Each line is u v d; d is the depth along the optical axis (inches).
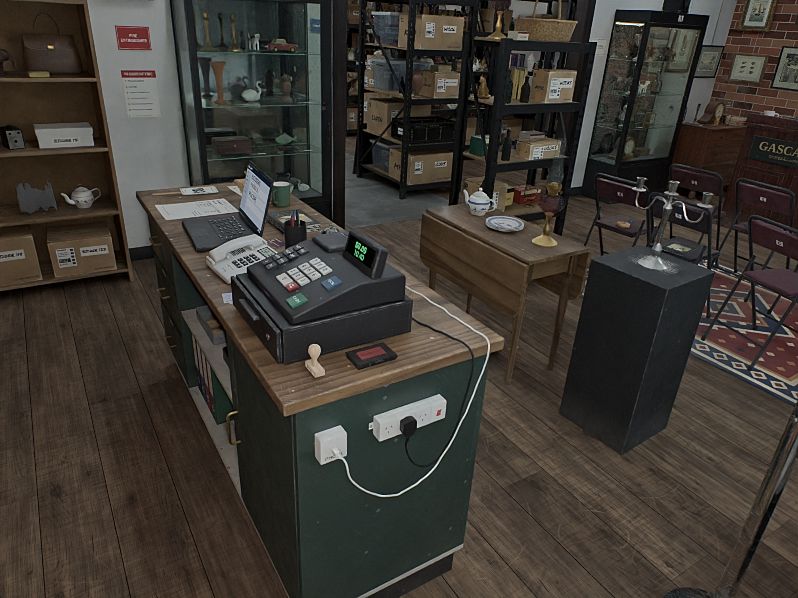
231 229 86.36
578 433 105.40
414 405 59.11
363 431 57.37
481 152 153.74
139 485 88.41
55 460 92.26
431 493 67.68
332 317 55.80
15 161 140.87
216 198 102.63
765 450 103.83
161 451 95.40
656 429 105.47
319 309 54.77
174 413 104.47
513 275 106.72
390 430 57.33
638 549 82.43
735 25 265.25
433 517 69.86
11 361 116.65
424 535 70.37
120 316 135.74
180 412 104.82
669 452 101.94
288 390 51.60
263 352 57.13
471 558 79.55
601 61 232.55
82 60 139.96
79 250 144.12
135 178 157.17
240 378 67.27
